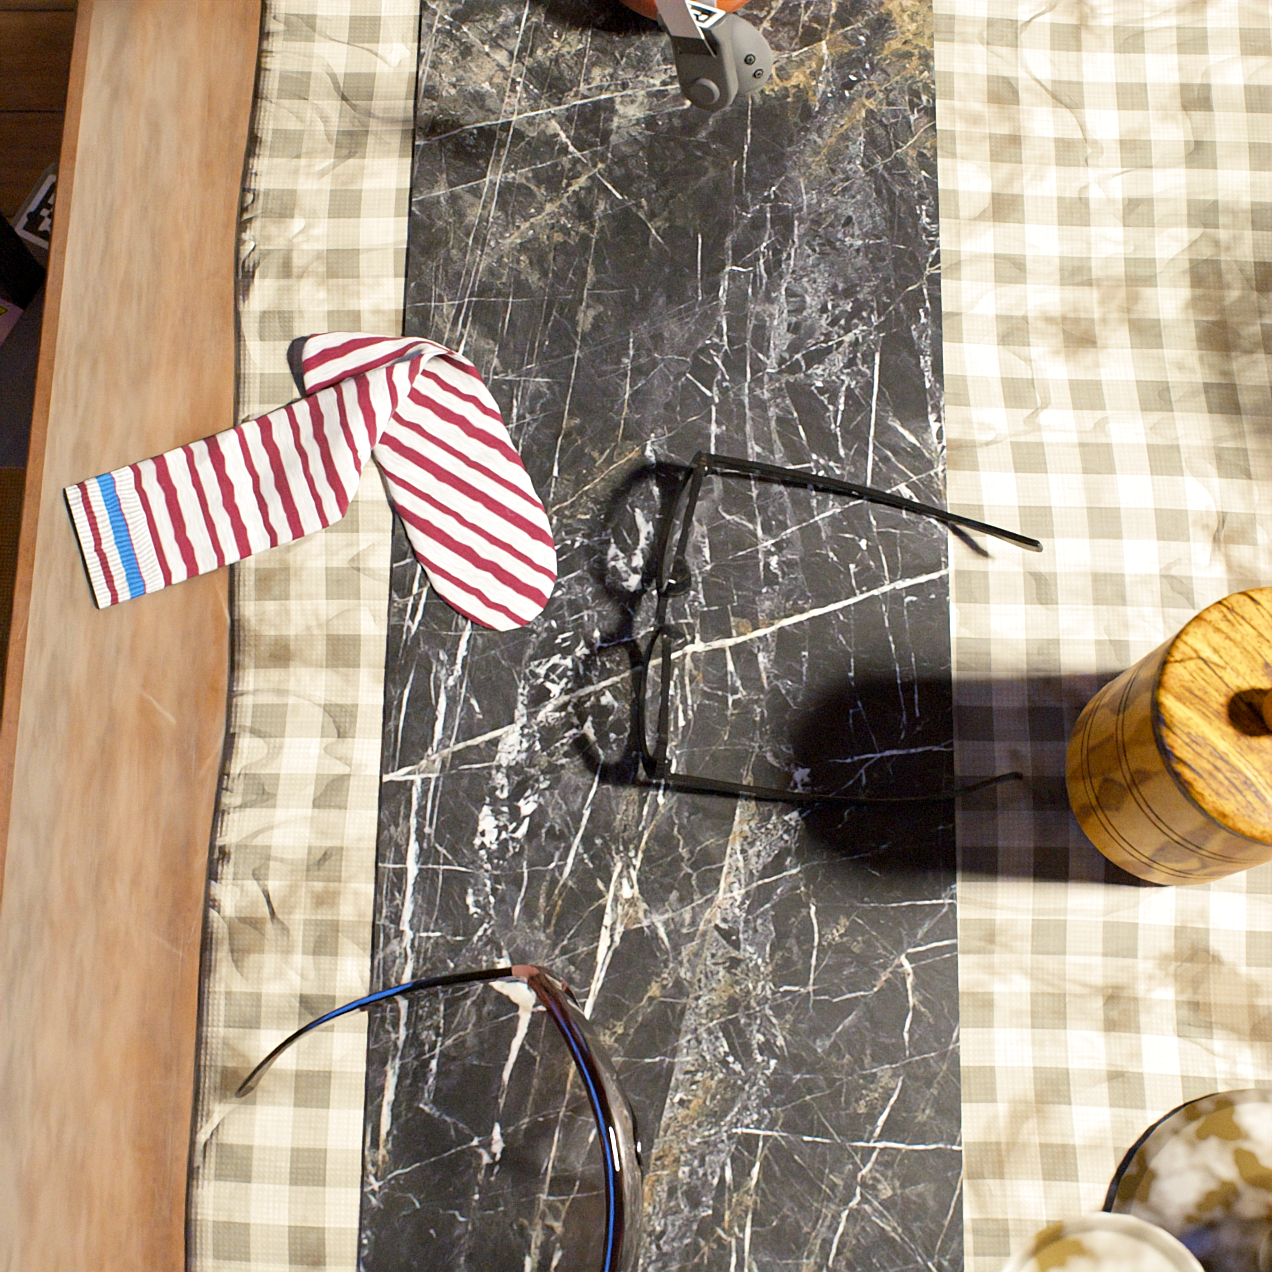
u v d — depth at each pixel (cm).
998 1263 70.4
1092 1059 72.2
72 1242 70.3
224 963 72.7
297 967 72.7
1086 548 77.1
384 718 75.1
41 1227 70.4
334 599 76.2
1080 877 73.9
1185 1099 71.9
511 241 79.9
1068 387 78.8
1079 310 79.7
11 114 165.2
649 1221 70.4
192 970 72.8
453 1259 70.0
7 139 164.6
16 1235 70.3
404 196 80.6
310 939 73.0
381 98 81.7
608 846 73.8
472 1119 71.2
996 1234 70.6
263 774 74.5
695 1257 70.1
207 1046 71.9
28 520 77.1
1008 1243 70.6
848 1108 71.5
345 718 75.1
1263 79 82.5
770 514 77.1
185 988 72.6
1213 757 60.6
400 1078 71.6
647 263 79.7
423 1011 72.2
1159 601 76.6
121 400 78.4
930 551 76.8
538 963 72.7
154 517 76.7
